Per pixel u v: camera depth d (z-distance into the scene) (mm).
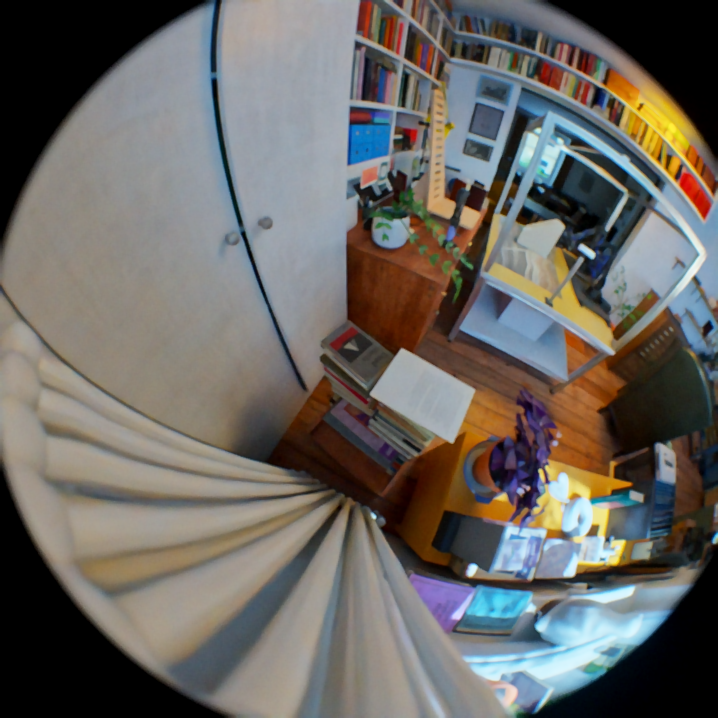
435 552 541
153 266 290
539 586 516
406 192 1545
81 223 105
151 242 262
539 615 245
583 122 1567
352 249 1121
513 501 383
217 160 288
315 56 229
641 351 1374
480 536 402
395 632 104
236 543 151
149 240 256
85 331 183
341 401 891
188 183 266
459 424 473
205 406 586
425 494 866
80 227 106
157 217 248
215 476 226
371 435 829
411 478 1210
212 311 494
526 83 651
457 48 591
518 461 460
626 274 1273
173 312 382
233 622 81
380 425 691
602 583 420
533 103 2117
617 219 3080
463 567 433
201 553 99
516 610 278
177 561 71
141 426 145
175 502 211
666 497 315
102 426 77
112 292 222
